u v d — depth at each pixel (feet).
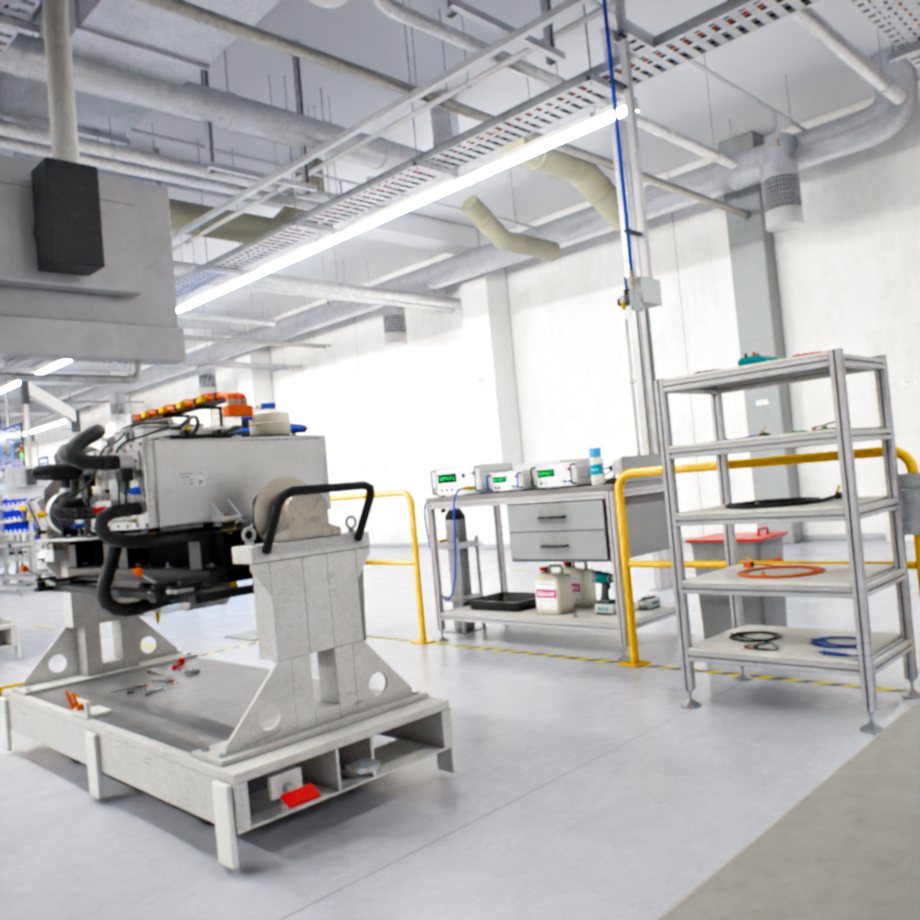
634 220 21.780
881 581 9.685
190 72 17.561
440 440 42.397
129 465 8.425
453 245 36.969
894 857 0.584
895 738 0.821
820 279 28.723
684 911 0.540
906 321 26.854
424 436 43.220
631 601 13.458
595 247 35.221
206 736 8.350
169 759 7.953
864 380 27.864
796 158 26.115
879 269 27.354
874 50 24.017
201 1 15.086
